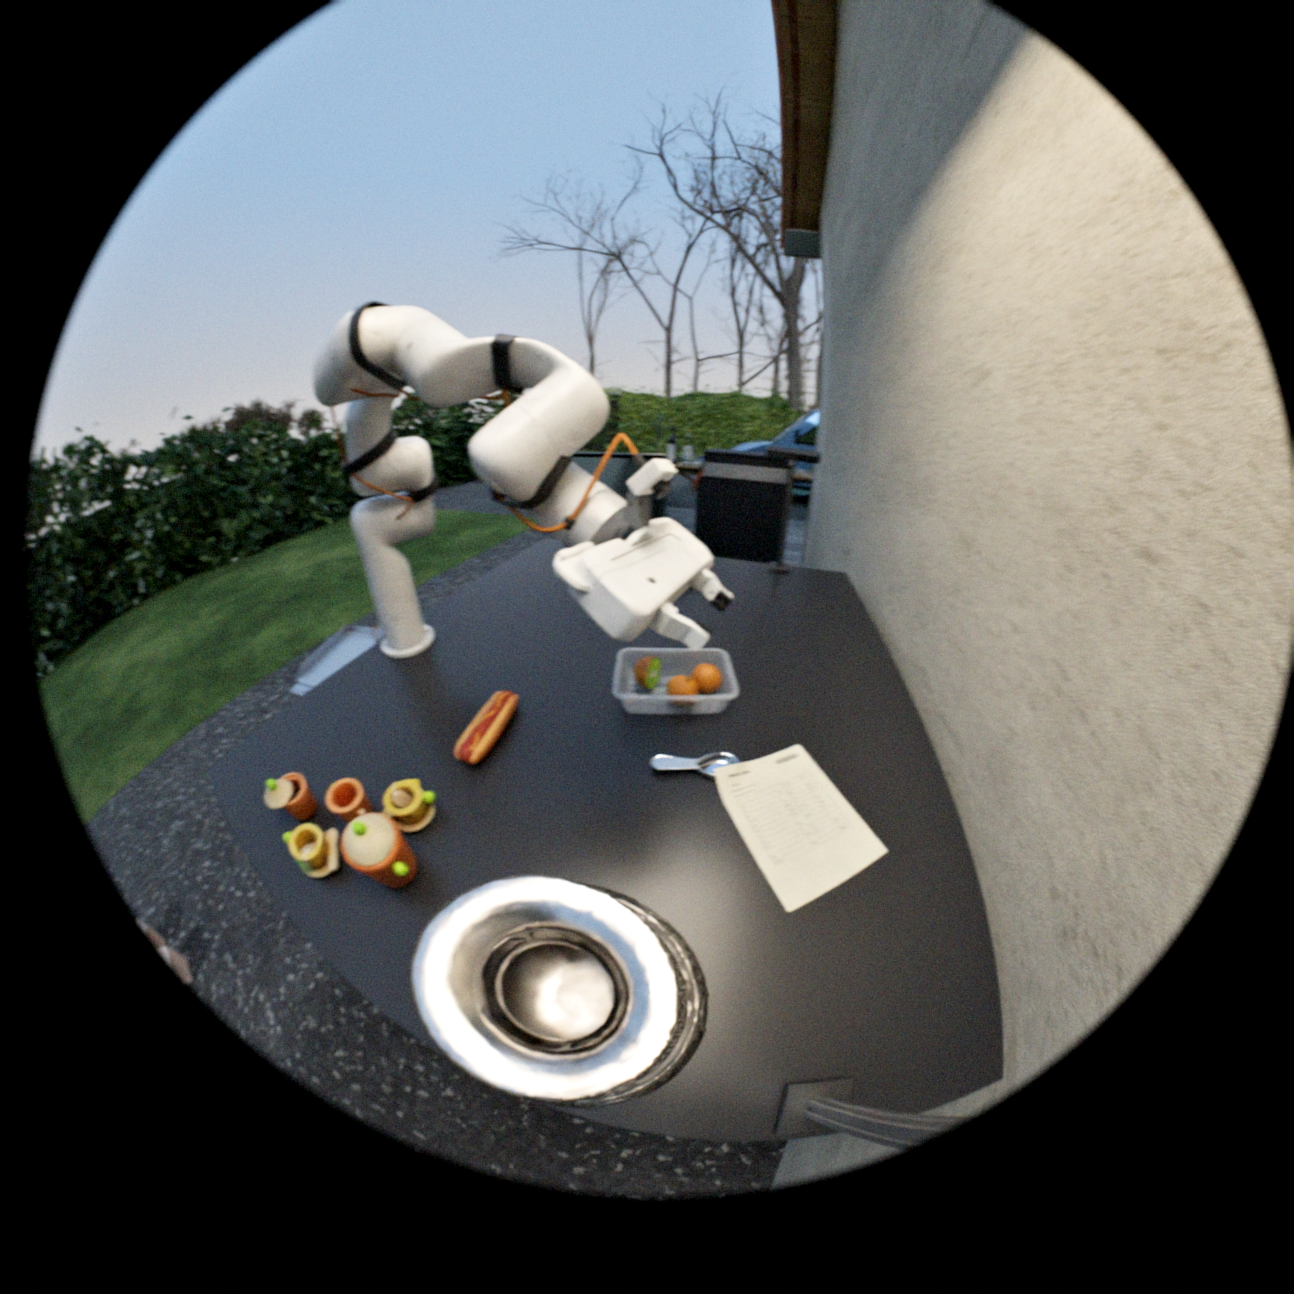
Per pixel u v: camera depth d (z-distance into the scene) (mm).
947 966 113
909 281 648
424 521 581
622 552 309
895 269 719
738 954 194
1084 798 129
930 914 181
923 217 467
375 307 261
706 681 549
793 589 973
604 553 290
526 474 285
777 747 461
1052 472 276
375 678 517
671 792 393
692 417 8677
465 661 611
